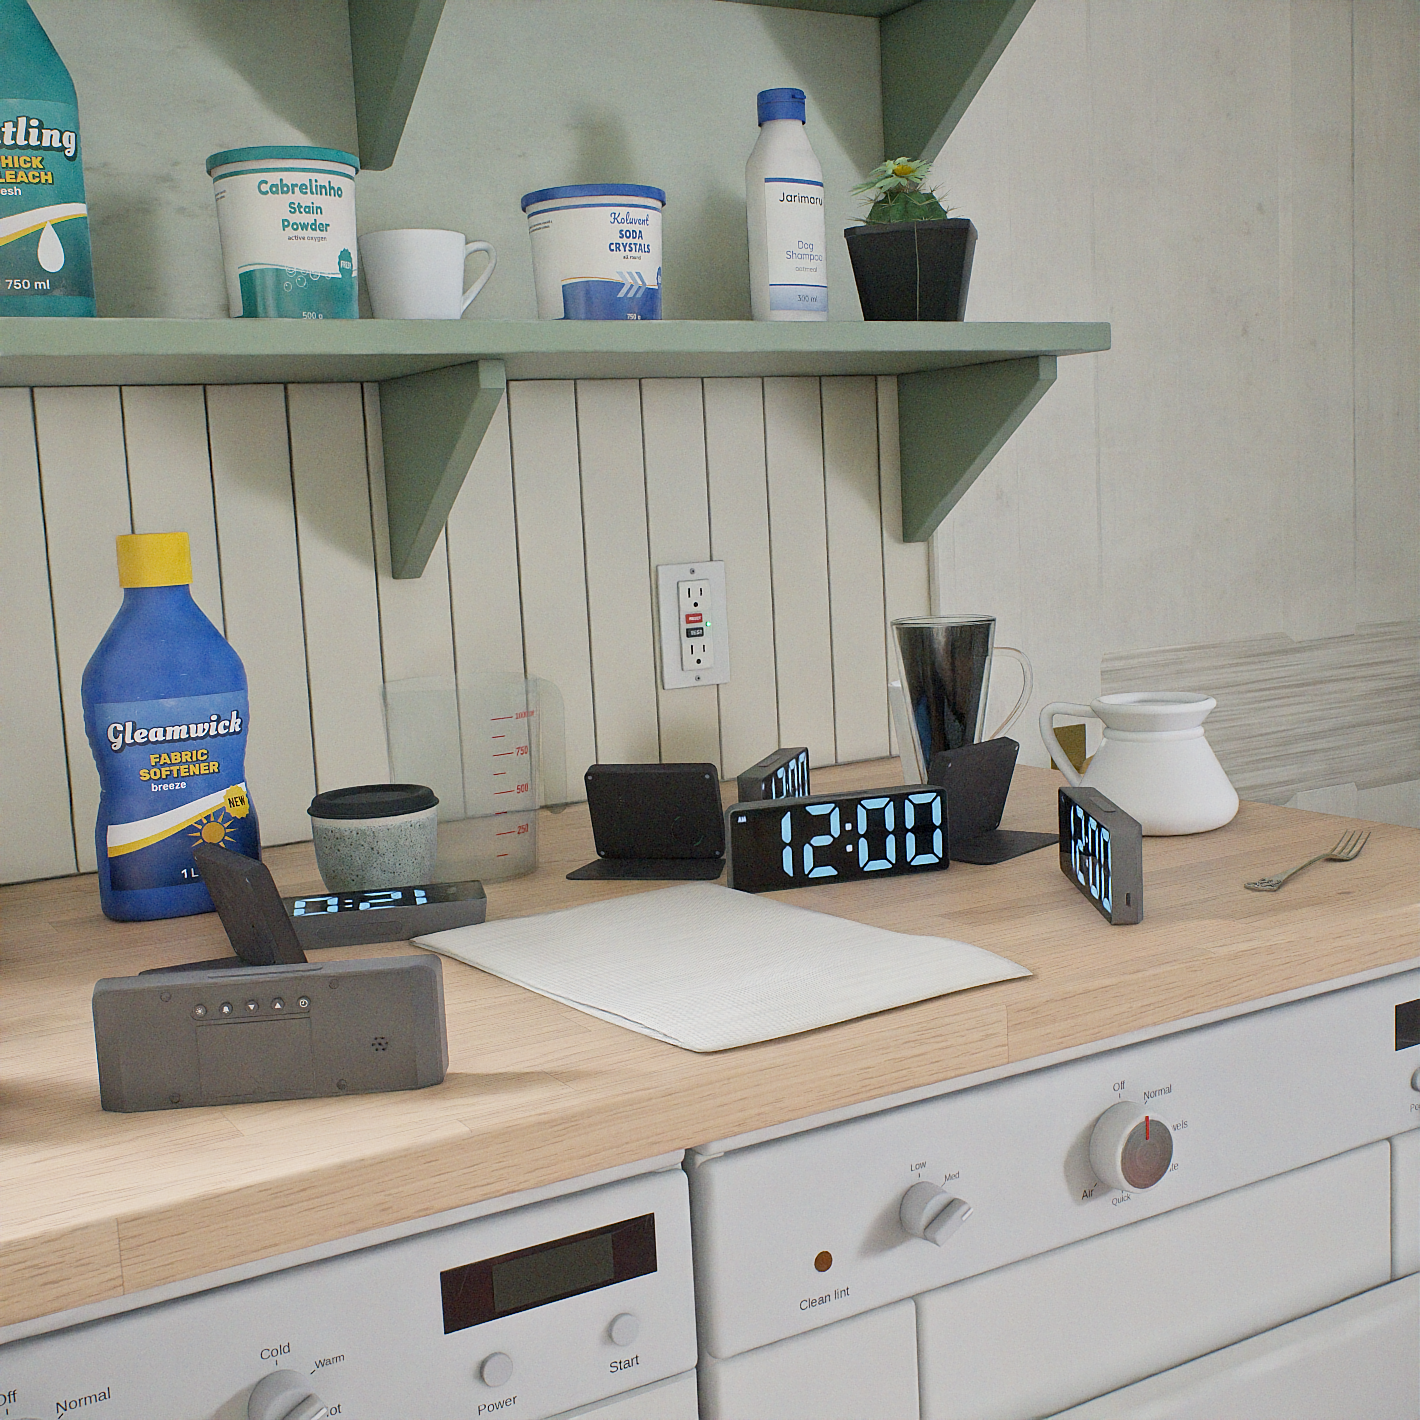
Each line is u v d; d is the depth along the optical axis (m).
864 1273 0.985
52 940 1.201
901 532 1.791
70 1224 0.715
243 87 1.439
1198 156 1.981
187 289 1.430
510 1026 0.953
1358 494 2.157
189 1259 0.737
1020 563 1.890
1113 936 1.074
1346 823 1.372
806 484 1.729
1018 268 1.856
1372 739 2.194
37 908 1.303
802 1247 0.962
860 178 1.745
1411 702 2.226
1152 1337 1.109
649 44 1.618
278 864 1.421
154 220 1.412
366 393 1.499
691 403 1.657
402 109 1.433
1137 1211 1.088
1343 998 1.169
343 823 1.204
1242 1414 1.103
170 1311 0.792
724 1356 0.943
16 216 1.189
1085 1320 1.079
